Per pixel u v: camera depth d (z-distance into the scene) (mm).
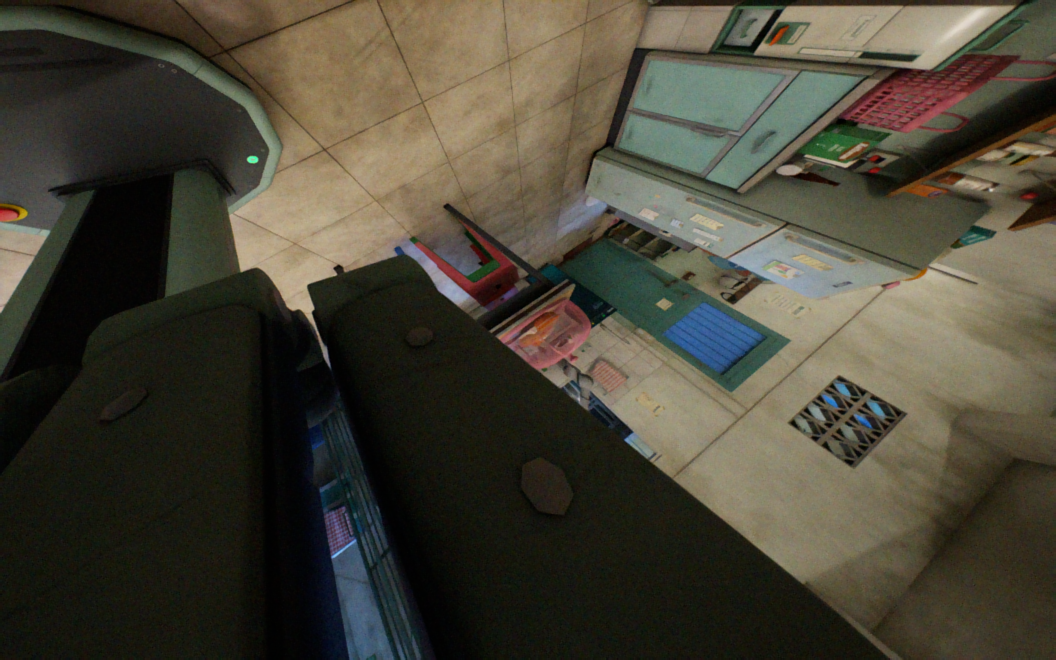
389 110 962
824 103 1022
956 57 809
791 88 1057
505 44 1011
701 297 3405
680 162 1636
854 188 1374
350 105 881
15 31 353
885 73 896
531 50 1090
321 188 1048
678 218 1776
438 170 1311
